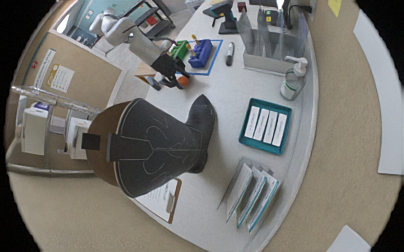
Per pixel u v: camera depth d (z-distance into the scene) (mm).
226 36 472
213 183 406
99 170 151
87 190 434
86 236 192
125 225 380
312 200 155
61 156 496
